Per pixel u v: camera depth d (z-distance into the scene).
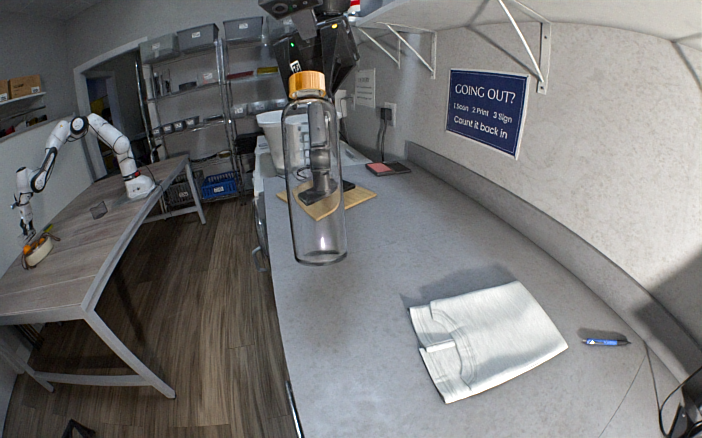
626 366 0.210
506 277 0.434
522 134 0.510
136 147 3.379
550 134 0.433
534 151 0.489
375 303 0.401
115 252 0.768
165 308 1.404
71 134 0.731
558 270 0.435
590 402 0.192
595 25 0.222
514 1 0.276
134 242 2.069
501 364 0.272
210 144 2.613
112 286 1.504
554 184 0.455
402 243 0.539
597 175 0.343
